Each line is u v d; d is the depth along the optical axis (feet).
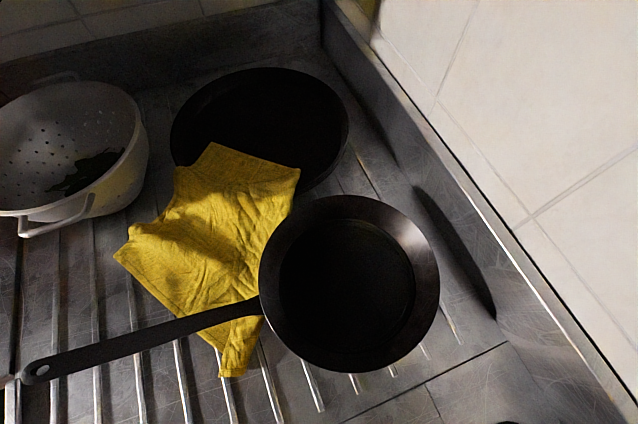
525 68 0.854
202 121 1.753
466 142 1.196
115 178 1.214
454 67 1.114
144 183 1.614
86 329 1.266
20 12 1.432
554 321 0.978
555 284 1.015
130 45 1.701
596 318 0.912
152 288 1.336
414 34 1.266
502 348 1.231
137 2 1.597
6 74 1.581
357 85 1.825
